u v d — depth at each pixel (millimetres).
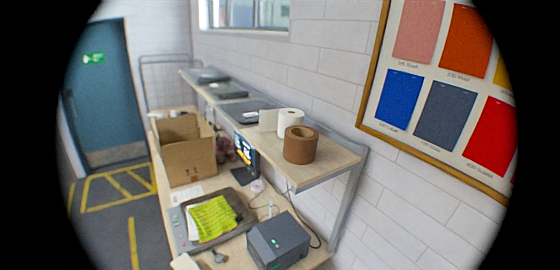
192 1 2337
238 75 1604
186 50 2690
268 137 821
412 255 680
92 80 2275
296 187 583
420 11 491
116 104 2579
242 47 1443
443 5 439
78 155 2370
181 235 986
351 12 682
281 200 1351
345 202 859
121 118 2691
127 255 1685
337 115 849
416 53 530
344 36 733
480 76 409
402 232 701
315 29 841
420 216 635
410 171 640
